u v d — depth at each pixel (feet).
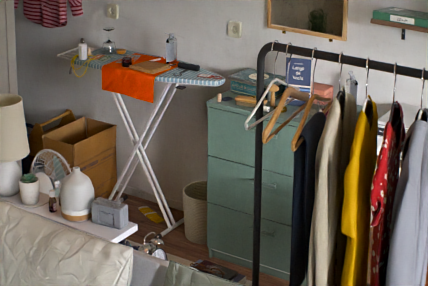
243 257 16.160
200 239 17.115
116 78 16.816
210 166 16.080
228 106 15.546
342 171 9.416
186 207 17.117
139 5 17.902
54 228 9.405
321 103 15.658
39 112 20.164
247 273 16.145
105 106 19.023
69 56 17.753
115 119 18.955
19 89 20.354
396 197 8.232
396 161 9.283
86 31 18.827
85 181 9.819
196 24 17.262
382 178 8.183
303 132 8.984
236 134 15.611
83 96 19.304
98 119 19.220
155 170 18.682
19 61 20.145
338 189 9.165
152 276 9.272
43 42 19.590
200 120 17.749
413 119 14.420
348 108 9.285
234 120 15.565
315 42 15.963
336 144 8.743
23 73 20.161
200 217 16.964
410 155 8.088
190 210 17.021
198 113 17.735
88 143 18.109
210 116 15.822
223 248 16.360
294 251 9.428
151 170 17.735
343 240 9.716
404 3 14.864
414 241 8.262
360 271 9.375
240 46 16.840
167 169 18.500
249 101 15.482
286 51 9.150
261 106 9.543
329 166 8.603
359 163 8.368
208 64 17.330
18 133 10.190
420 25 13.902
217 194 16.143
